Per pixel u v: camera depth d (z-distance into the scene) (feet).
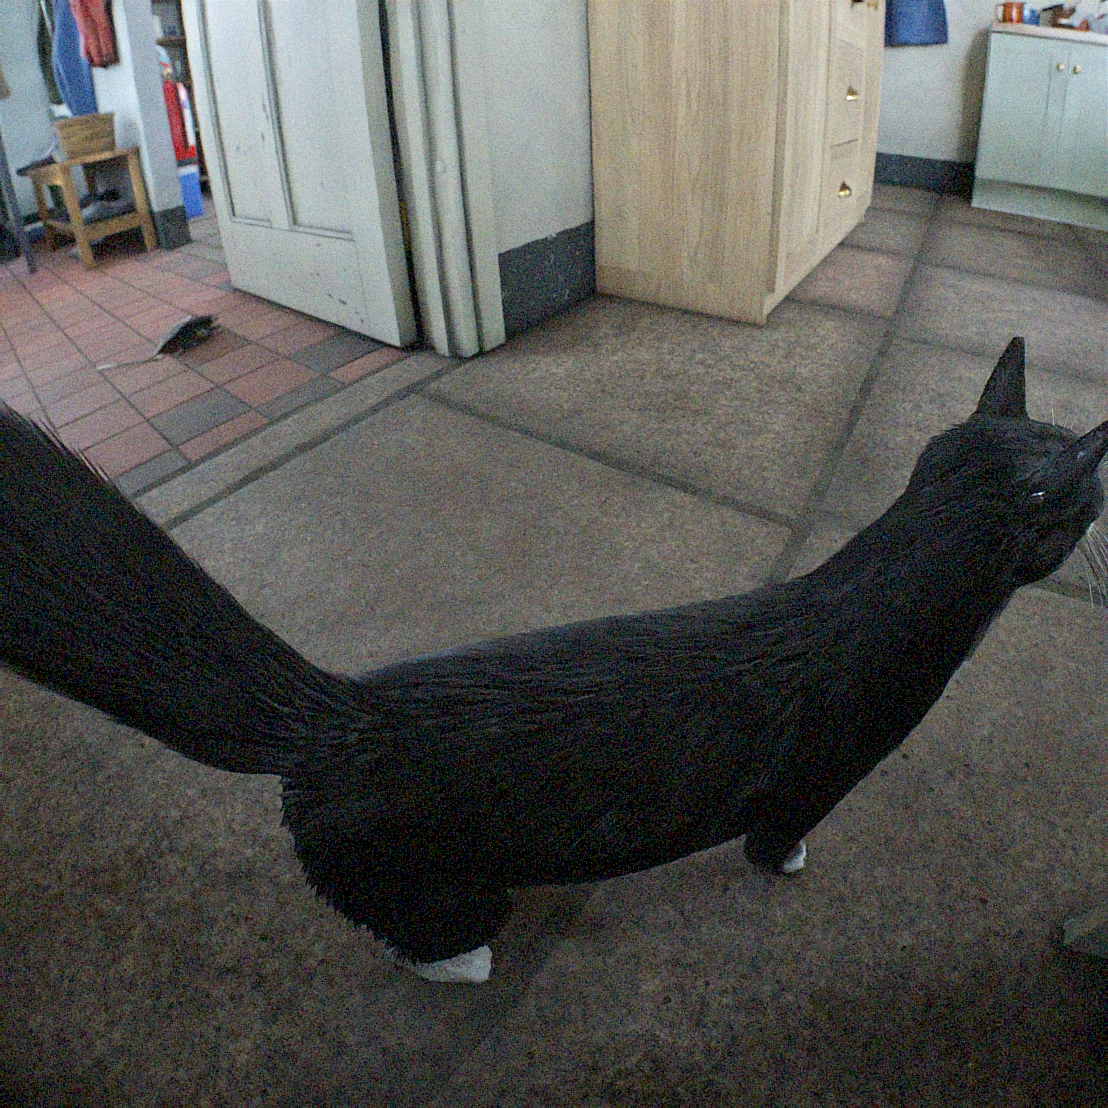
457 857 0.581
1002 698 1.359
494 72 3.175
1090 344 3.475
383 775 0.583
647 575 1.950
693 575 1.940
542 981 0.867
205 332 4.110
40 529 0.410
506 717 0.633
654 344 3.672
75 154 6.294
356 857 0.571
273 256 4.351
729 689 0.700
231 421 2.947
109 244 8.240
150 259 6.796
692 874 1.066
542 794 0.599
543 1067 0.708
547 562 2.024
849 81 4.580
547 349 3.648
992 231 6.577
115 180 7.940
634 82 3.714
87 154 6.374
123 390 3.320
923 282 4.702
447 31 2.813
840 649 0.748
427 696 0.651
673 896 1.023
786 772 0.697
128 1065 0.575
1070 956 0.722
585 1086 0.675
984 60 7.958
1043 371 3.164
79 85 7.153
